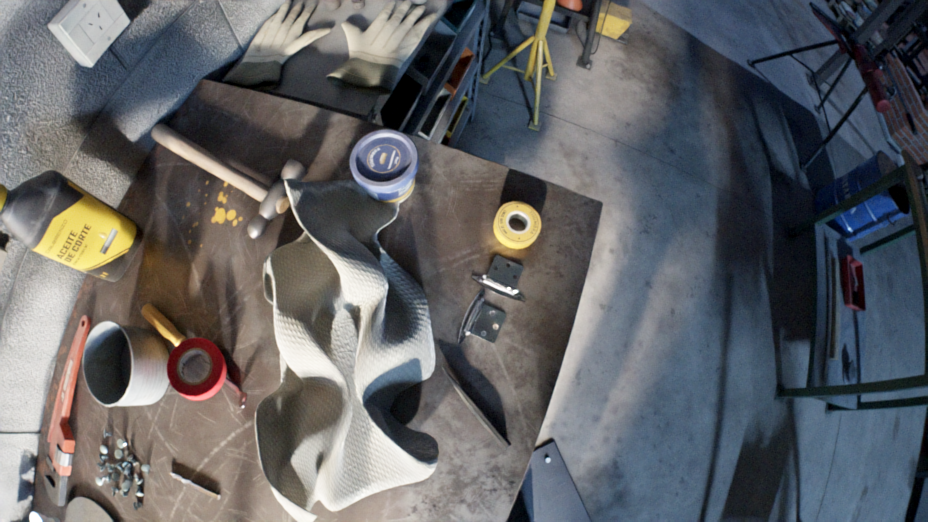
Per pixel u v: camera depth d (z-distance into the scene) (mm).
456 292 423
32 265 287
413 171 403
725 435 1167
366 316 365
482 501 346
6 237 237
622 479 1112
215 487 323
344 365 379
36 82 225
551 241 451
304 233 402
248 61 564
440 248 439
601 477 1114
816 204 1567
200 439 341
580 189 1483
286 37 592
